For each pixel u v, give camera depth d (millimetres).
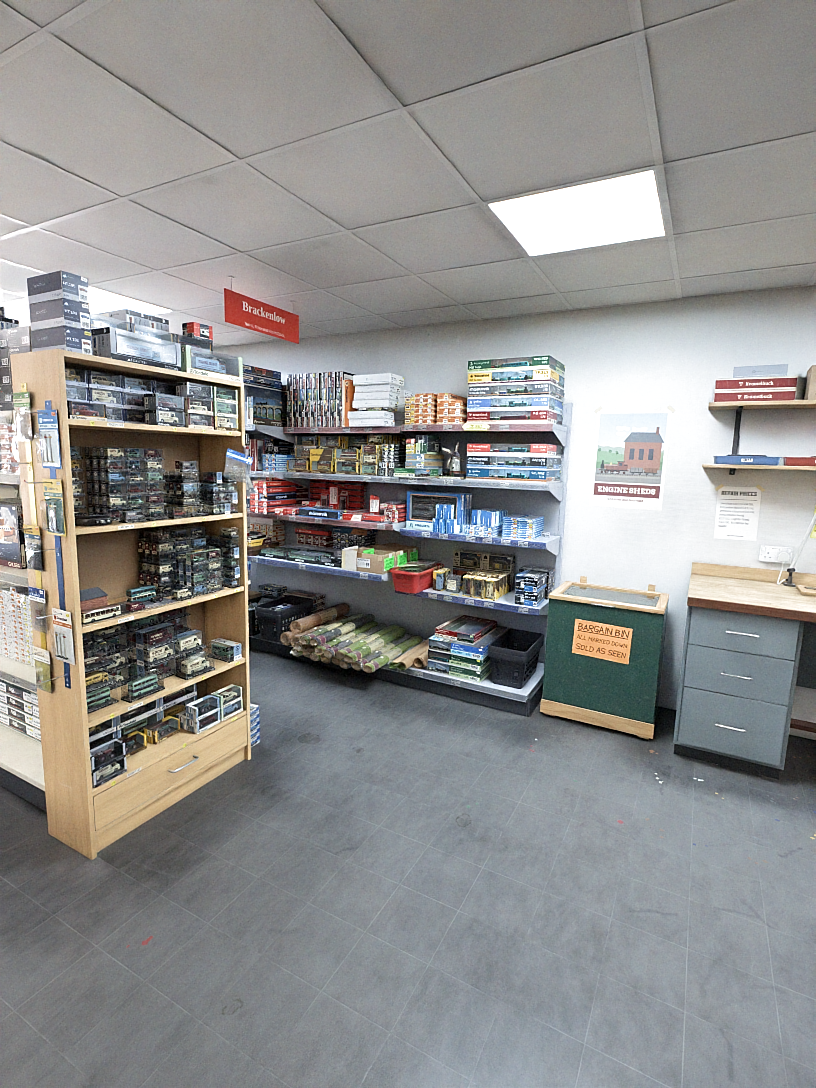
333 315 3646
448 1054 1374
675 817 2325
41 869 1944
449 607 3982
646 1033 1437
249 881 1914
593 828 2241
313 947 1663
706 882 1966
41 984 1526
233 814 2269
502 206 2027
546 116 1494
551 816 2310
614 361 3283
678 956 1666
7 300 3493
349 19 1182
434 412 3497
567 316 3380
